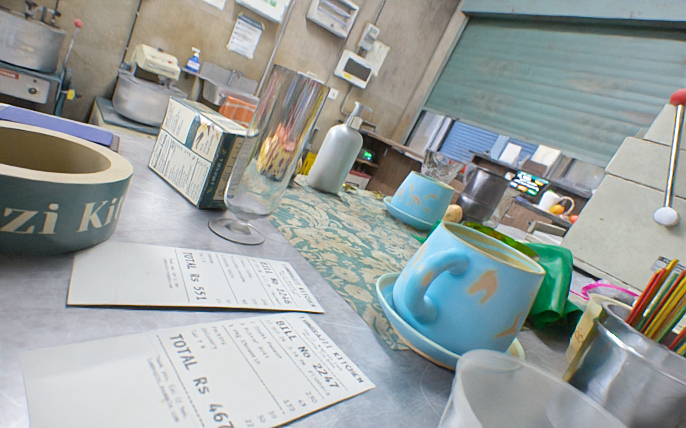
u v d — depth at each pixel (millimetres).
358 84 3512
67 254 220
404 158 3648
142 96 2119
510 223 2262
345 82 3536
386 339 268
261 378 185
